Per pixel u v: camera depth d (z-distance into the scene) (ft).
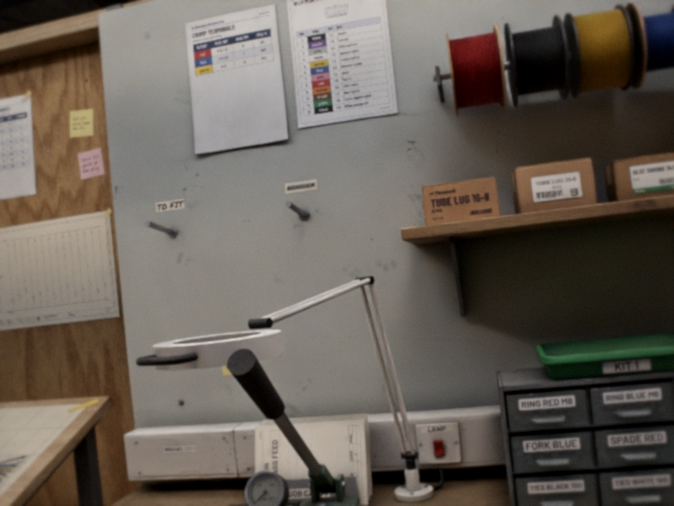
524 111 4.085
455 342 4.145
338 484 2.849
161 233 4.603
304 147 4.390
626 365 3.165
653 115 3.916
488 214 3.632
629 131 3.945
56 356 5.884
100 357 5.785
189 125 4.576
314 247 4.359
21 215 6.000
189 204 4.562
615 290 3.943
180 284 4.562
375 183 4.280
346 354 4.296
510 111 4.103
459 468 4.120
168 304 4.579
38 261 5.942
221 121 4.510
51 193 5.934
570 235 4.008
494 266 4.104
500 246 4.099
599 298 3.962
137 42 4.682
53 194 5.929
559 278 4.017
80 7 27.978
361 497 3.667
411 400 4.197
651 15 3.552
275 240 4.419
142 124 4.656
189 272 4.550
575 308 3.992
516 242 4.078
